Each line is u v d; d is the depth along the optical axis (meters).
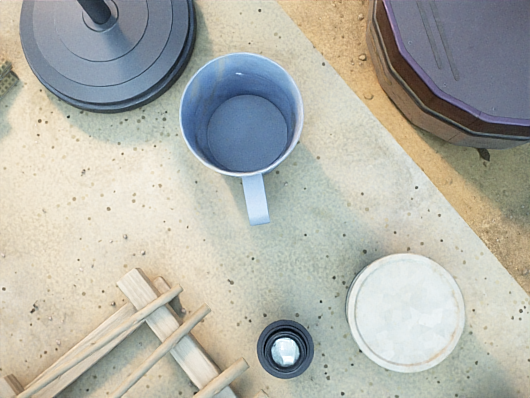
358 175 0.622
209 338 0.611
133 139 0.631
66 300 0.619
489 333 0.605
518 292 0.609
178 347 0.576
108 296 0.618
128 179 0.628
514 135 1.249
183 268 0.618
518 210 1.415
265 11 0.641
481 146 1.377
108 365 0.612
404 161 0.624
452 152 1.429
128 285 0.582
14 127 0.636
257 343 0.570
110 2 0.605
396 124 1.438
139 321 0.575
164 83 0.618
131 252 0.621
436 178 1.426
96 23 0.604
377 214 0.618
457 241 0.615
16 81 0.637
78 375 0.600
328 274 0.614
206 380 0.573
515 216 1.414
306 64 0.635
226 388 0.572
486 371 0.602
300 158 0.625
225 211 0.622
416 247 0.614
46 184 0.630
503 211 1.416
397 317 0.555
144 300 0.581
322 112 0.629
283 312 0.612
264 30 0.639
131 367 0.611
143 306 0.580
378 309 0.556
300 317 0.611
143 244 0.621
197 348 0.576
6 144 0.634
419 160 1.430
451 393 0.601
